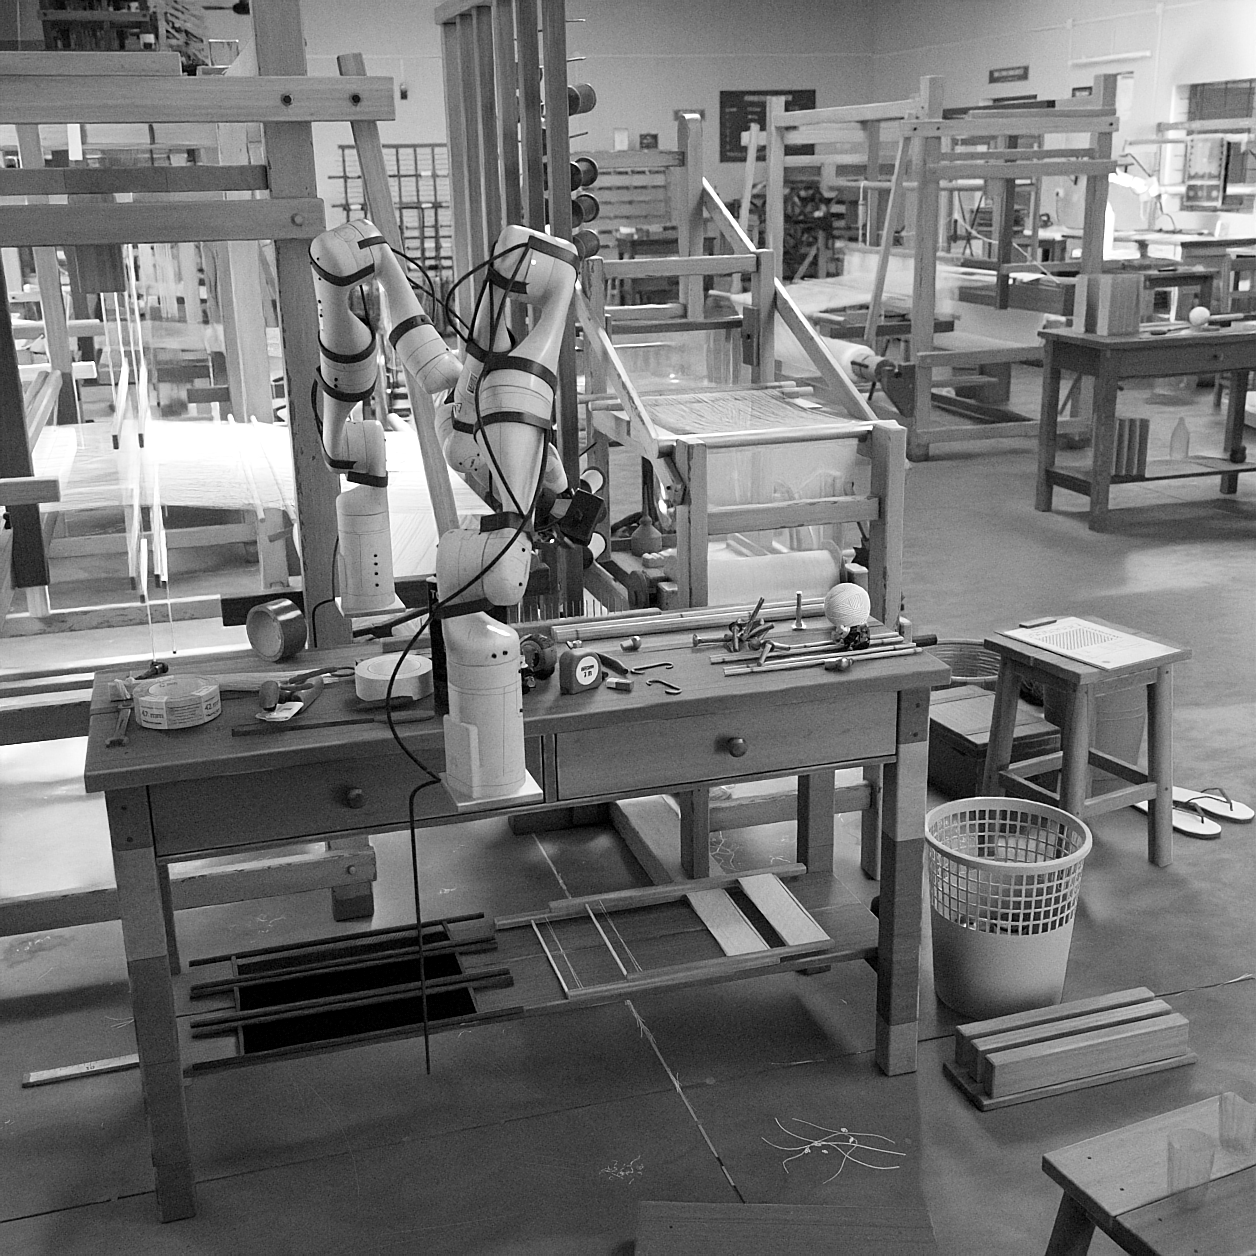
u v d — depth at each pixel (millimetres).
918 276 7541
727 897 2747
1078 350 6250
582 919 2694
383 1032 2346
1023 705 4321
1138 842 3451
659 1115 2503
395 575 4063
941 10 16869
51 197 4529
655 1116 2501
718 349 12639
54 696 4586
